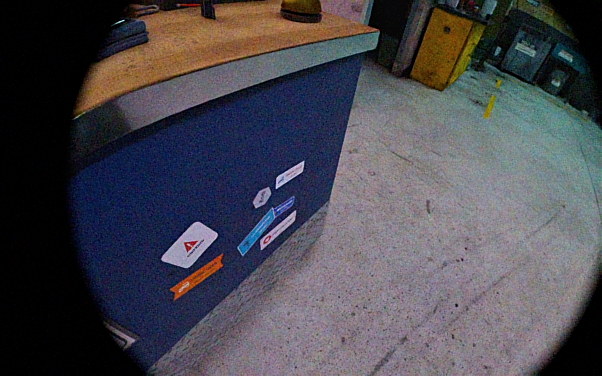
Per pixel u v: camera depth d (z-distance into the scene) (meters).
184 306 0.470
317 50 0.385
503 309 1.094
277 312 0.931
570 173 2.216
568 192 1.955
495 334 1.001
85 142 0.178
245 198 0.464
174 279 0.402
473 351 0.937
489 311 1.078
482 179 1.813
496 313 1.075
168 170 0.289
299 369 0.805
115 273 0.285
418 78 3.022
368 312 0.995
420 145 1.976
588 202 1.922
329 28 0.443
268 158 0.458
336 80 0.511
